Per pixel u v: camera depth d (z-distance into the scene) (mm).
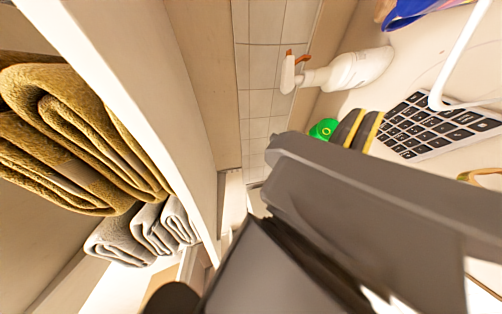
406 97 313
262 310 51
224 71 401
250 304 53
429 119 288
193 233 409
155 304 76
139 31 159
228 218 979
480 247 72
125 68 116
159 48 204
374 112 117
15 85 149
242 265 62
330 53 442
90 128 172
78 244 404
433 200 72
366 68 324
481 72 259
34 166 181
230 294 59
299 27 392
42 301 345
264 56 400
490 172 232
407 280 63
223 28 357
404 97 320
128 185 239
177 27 341
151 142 135
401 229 70
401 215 72
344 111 427
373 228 70
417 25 309
